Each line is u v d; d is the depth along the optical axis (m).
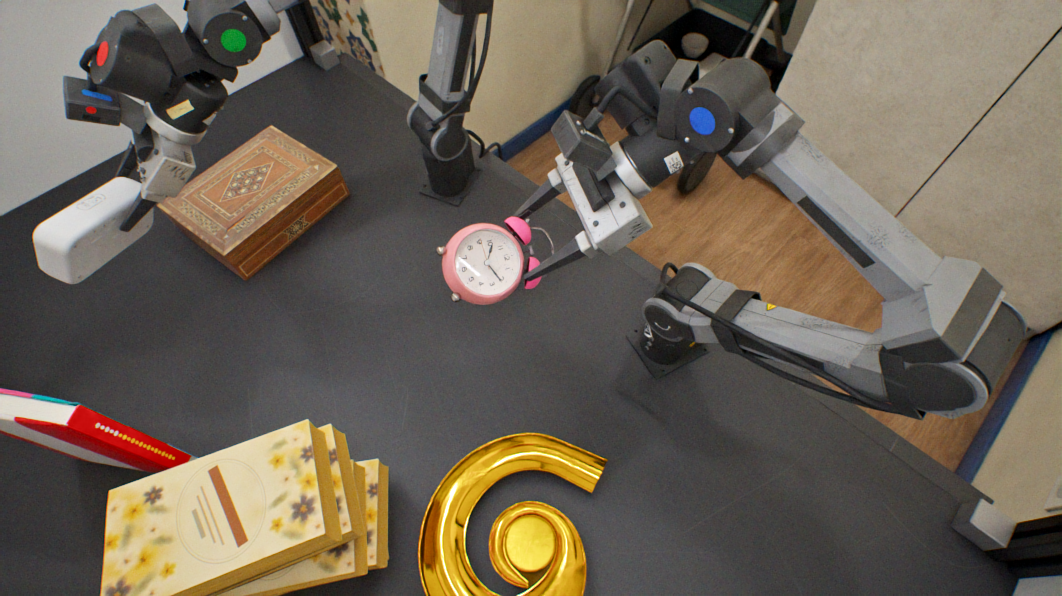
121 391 0.729
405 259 0.842
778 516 0.637
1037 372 1.421
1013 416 1.359
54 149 0.898
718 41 2.019
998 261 1.485
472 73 0.770
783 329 0.534
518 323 0.779
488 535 0.629
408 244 0.858
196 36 0.556
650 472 0.665
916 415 0.445
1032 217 1.358
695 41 2.053
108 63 0.494
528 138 2.015
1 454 0.684
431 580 0.574
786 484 0.656
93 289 0.817
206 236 0.782
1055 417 1.190
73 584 0.605
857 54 1.416
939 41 1.269
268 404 0.717
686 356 0.744
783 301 1.669
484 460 0.638
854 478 0.659
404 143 0.981
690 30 2.065
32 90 0.831
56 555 0.621
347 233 0.871
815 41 1.473
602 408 0.710
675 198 1.899
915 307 0.389
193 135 0.584
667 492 0.653
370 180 0.933
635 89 0.464
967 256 1.539
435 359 0.750
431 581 0.573
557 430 0.695
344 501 0.496
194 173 0.946
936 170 1.614
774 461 0.671
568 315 0.786
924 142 1.432
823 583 0.599
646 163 0.486
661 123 0.463
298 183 0.833
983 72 1.245
